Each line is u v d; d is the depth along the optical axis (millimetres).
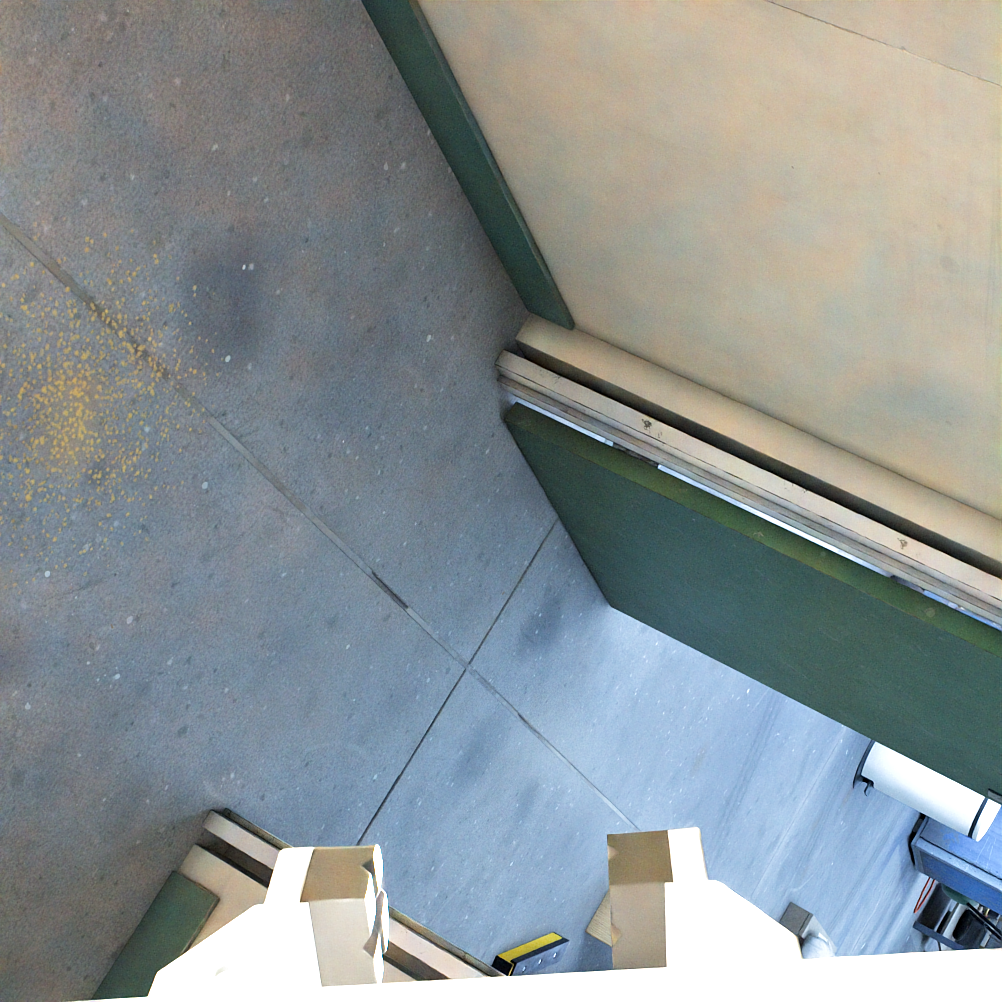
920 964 191
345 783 2670
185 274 1773
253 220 1830
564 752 3518
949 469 2187
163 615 2021
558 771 3540
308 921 219
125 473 1836
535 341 2474
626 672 3634
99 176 1600
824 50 1447
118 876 2202
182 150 1683
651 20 1554
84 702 1962
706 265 2003
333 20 1795
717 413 2383
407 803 2921
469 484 2572
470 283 2298
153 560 1953
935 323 1817
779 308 2004
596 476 2561
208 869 2320
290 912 215
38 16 1450
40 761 1940
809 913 6685
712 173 1773
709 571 2703
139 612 1976
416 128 2020
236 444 1996
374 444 2271
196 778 2262
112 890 2205
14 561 1743
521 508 2777
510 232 2218
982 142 1446
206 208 1754
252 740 2347
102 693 1985
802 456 2338
